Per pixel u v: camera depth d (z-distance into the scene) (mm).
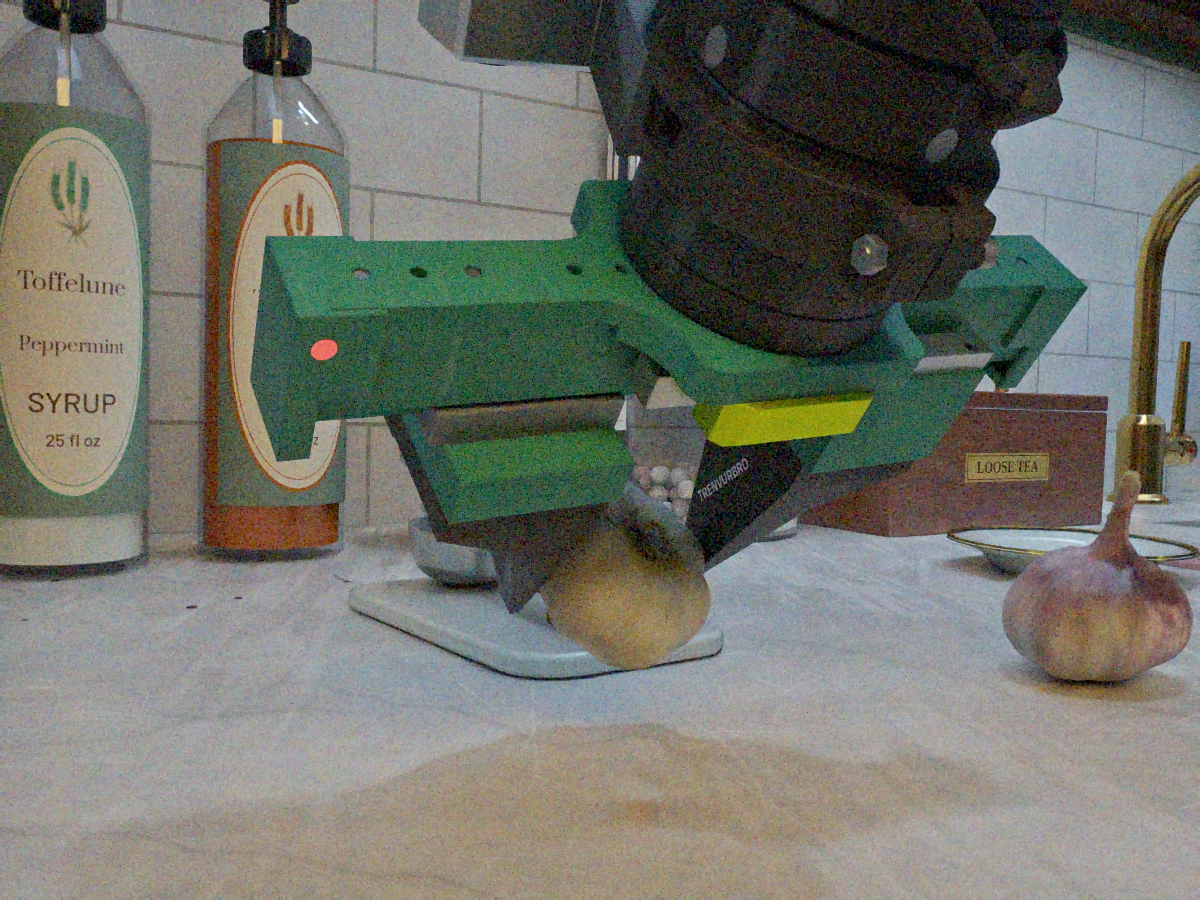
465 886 196
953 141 175
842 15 161
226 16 651
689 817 231
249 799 235
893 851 217
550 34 232
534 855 210
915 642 406
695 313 198
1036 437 792
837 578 548
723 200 179
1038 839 225
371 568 540
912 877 205
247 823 222
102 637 380
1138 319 1031
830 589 516
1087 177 1090
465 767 258
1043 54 171
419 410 204
